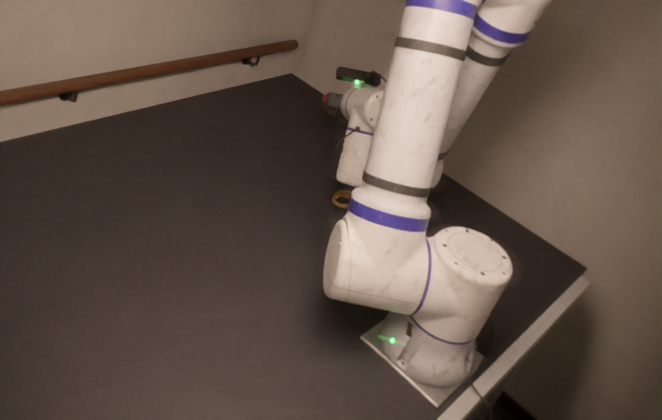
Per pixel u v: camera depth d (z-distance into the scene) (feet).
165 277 4.548
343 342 4.391
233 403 3.801
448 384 4.190
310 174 6.084
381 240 3.834
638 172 6.207
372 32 8.193
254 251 4.986
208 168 5.806
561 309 5.205
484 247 4.051
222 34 7.857
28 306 4.079
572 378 7.194
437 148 3.879
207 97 6.938
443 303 3.894
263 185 5.765
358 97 5.136
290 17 8.585
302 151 6.409
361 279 3.852
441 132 3.865
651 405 6.607
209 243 4.952
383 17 8.016
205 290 4.525
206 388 3.849
